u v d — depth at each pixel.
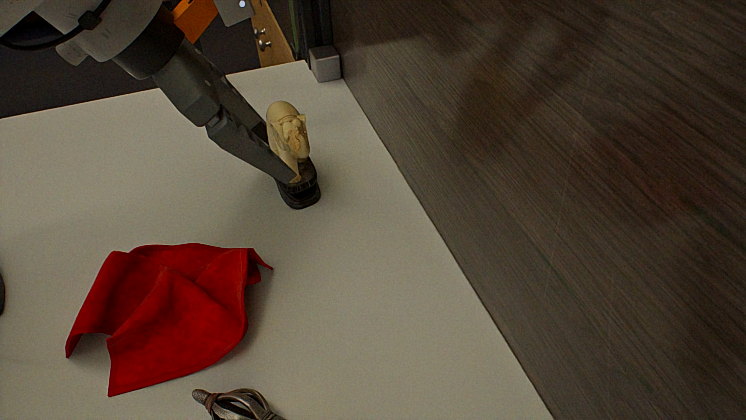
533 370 0.362
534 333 0.346
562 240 0.283
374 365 0.384
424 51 0.403
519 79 0.283
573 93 0.241
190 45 0.444
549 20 0.245
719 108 0.171
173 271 0.408
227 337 0.397
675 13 0.178
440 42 0.370
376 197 0.523
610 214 0.238
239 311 0.416
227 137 0.399
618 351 0.260
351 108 0.650
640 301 0.234
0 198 0.544
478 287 0.423
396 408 0.359
